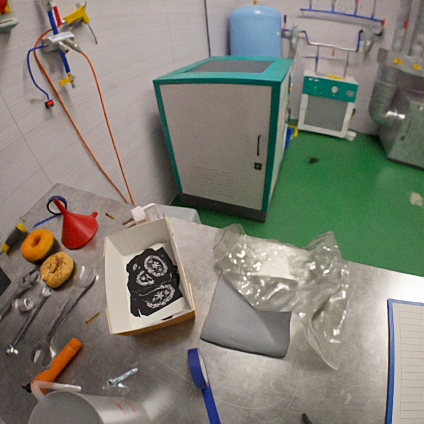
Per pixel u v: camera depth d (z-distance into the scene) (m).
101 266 0.440
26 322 0.333
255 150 1.150
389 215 1.465
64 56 0.602
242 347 0.304
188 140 1.274
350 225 1.444
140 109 1.171
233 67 1.134
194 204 1.700
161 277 0.406
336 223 1.471
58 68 0.632
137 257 0.443
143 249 0.464
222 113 1.062
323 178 1.840
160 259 0.434
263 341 0.302
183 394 0.263
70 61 0.667
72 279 0.418
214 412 0.242
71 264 0.429
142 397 0.259
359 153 2.114
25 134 0.601
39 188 0.713
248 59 1.345
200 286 0.398
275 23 1.607
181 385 0.274
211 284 0.400
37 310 0.360
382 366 0.247
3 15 0.329
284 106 1.230
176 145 1.337
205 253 0.450
